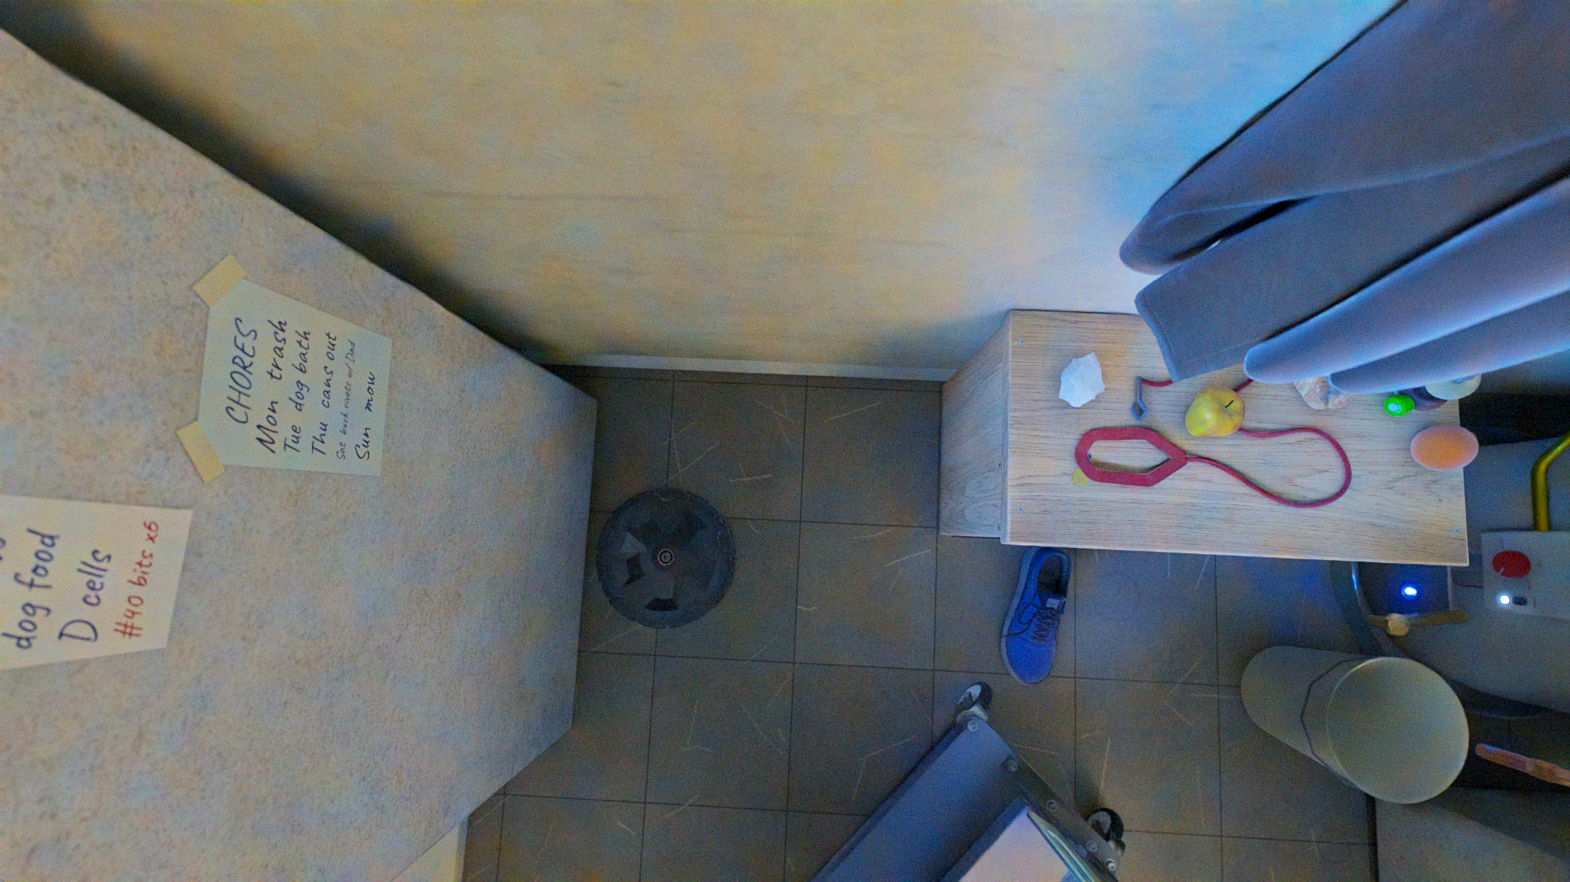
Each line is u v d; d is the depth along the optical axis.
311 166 0.621
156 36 0.456
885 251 0.748
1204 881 1.248
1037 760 1.277
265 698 0.526
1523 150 0.299
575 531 1.225
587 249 0.782
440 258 0.832
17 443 0.353
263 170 0.633
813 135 0.534
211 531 0.471
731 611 1.319
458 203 0.681
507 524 0.942
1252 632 1.296
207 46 0.464
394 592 0.687
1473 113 0.292
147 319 0.419
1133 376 0.891
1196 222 0.527
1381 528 0.863
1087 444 0.878
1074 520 0.872
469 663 0.851
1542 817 1.090
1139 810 1.264
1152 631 1.300
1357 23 0.395
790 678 1.303
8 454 0.349
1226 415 0.820
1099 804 1.266
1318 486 0.871
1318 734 1.065
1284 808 1.260
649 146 0.561
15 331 0.350
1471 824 1.057
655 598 1.276
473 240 0.772
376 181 0.644
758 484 1.346
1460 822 1.070
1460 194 0.325
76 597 0.384
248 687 0.509
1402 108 0.321
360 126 0.552
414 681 0.730
